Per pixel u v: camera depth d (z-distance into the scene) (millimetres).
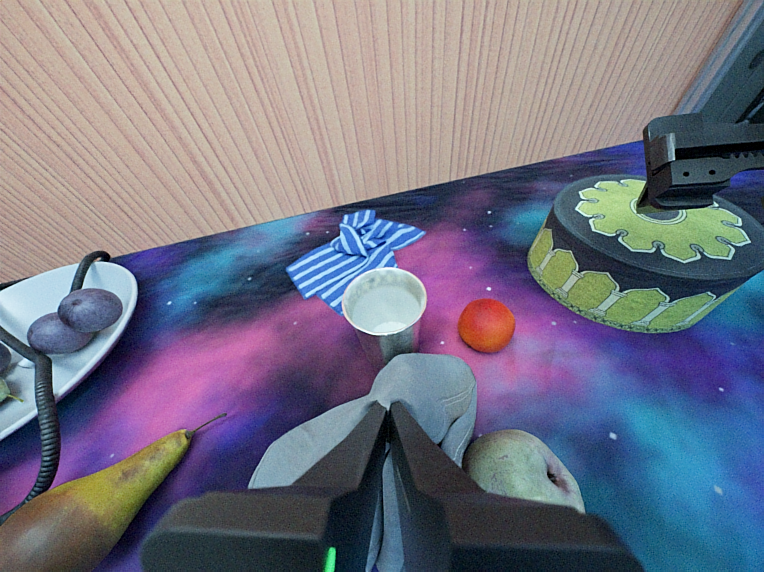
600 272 247
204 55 310
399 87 383
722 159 137
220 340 316
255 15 296
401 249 394
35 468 238
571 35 385
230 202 446
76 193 380
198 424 251
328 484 60
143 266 435
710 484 184
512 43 376
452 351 275
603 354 256
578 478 195
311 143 410
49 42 272
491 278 337
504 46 376
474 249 378
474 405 205
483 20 349
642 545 168
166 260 440
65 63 286
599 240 244
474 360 266
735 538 165
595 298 264
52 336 278
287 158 417
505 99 431
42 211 385
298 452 197
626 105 490
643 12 384
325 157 430
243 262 414
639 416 217
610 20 382
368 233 428
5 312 337
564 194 302
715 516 173
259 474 199
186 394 273
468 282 337
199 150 380
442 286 337
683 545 166
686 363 241
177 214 439
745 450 194
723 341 251
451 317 304
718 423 207
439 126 438
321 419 219
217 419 253
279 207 474
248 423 247
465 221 425
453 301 319
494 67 393
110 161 362
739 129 131
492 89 415
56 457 209
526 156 520
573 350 262
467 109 428
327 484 60
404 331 209
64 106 311
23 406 269
